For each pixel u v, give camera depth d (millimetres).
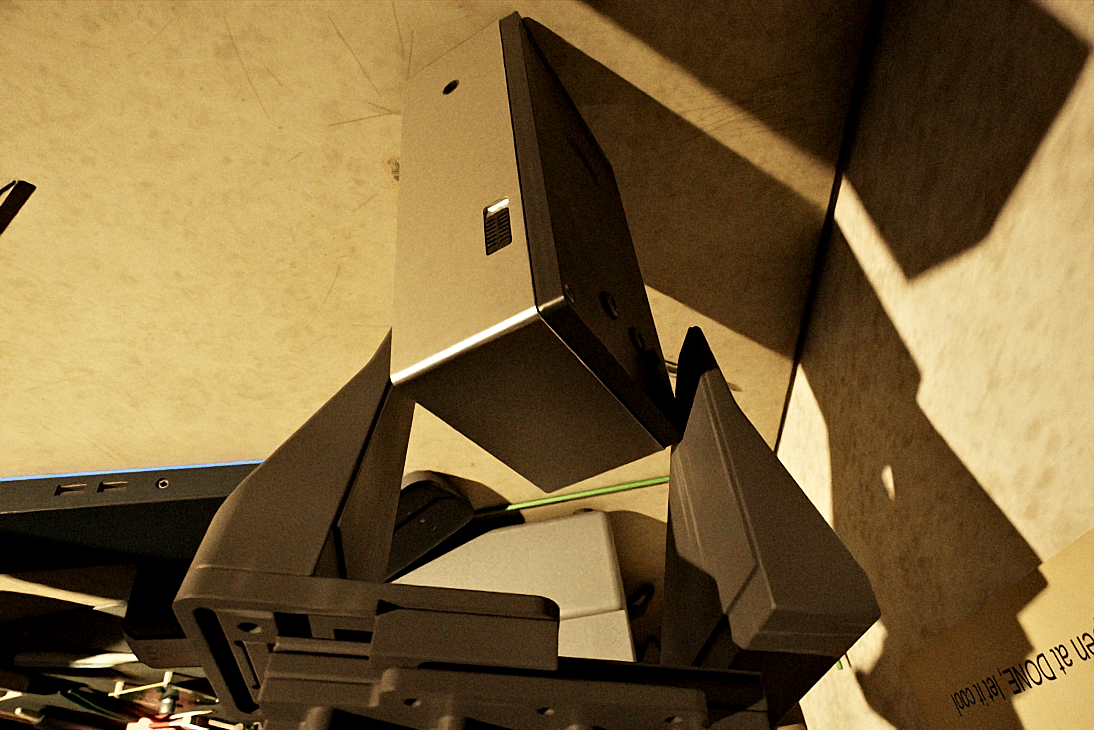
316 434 128
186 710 720
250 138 215
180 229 239
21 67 190
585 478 177
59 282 251
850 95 230
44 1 178
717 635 139
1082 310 149
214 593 102
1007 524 193
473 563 433
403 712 102
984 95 169
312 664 104
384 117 215
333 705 101
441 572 432
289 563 108
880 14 211
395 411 147
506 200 149
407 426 165
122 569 444
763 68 218
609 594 409
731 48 211
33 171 215
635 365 153
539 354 134
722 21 204
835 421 318
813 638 123
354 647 107
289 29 191
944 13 179
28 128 204
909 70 201
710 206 261
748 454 141
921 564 253
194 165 220
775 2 202
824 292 302
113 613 494
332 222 245
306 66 200
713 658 141
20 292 253
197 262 252
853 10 207
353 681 103
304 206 238
